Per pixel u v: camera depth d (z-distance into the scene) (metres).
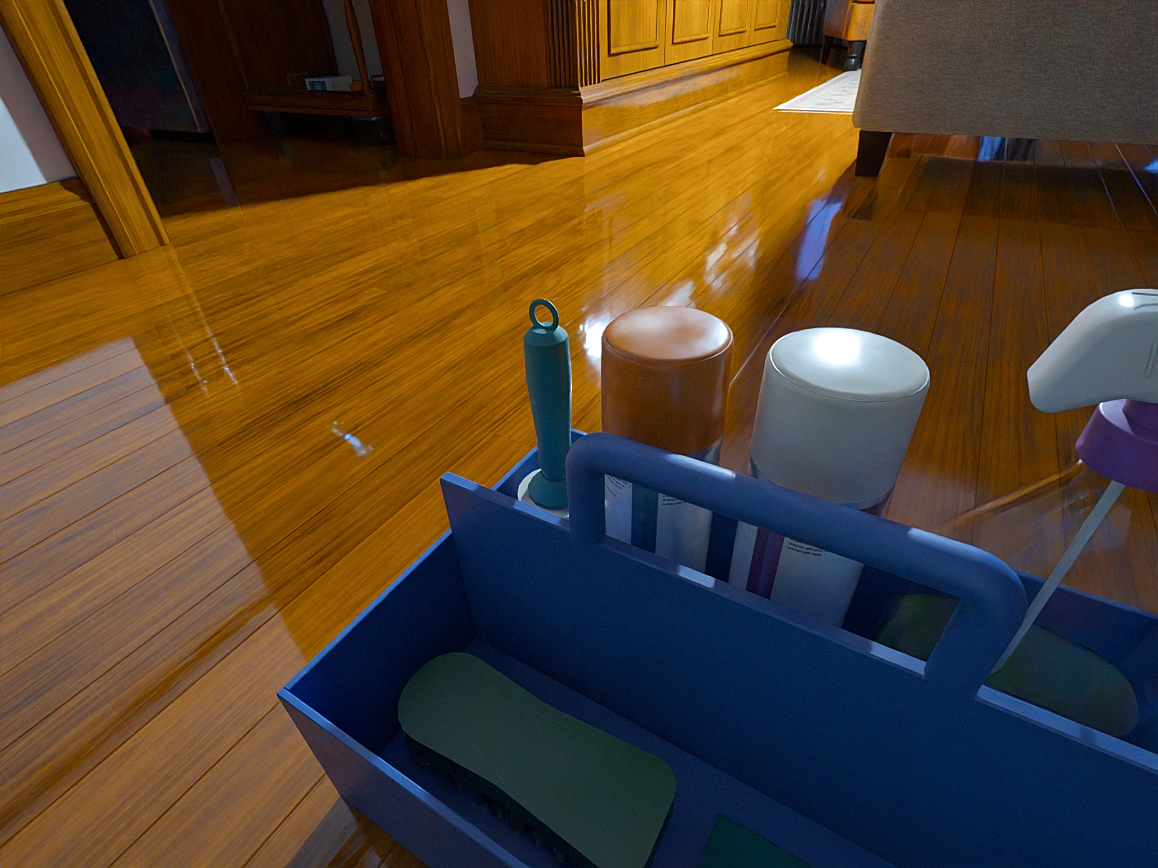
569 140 1.764
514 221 1.250
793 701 0.273
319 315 0.895
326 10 2.350
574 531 0.283
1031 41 1.146
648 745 0.355
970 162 1.512
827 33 3.628
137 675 0.411
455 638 0.397
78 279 1.065
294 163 1.842
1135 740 0.278
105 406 0.704
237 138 2.236
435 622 0.370
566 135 1.760
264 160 1.900
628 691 0.348
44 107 1.000
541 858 0.310
